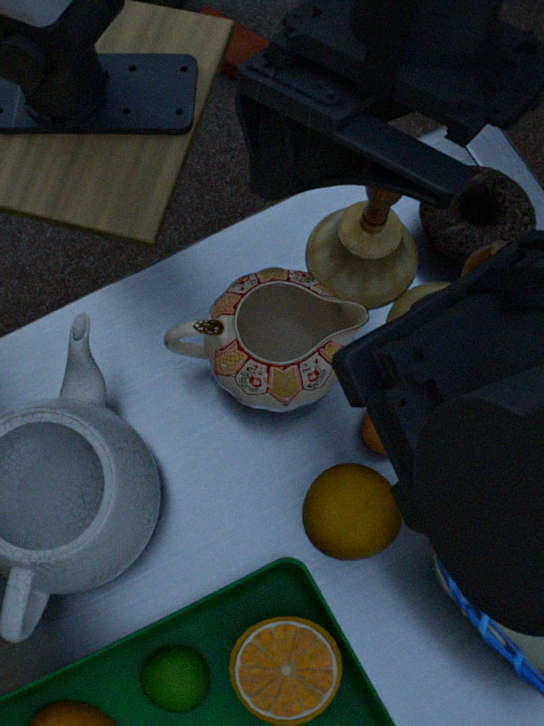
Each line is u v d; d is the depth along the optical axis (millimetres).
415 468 198
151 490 517
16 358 591
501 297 282
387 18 286
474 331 277
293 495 564
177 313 599
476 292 288
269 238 615
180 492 565
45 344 593
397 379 272
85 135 621
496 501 175
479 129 310
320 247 596
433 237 573
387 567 551
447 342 271
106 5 510
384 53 295
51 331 596
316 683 498
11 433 556
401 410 270
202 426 577
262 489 566
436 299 299
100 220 602
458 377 274
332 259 583
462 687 529
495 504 175
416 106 304
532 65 326
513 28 332
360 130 316
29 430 561
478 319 278
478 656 534
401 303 592
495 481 173
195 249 613
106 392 546
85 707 515
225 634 536
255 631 507
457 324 273
